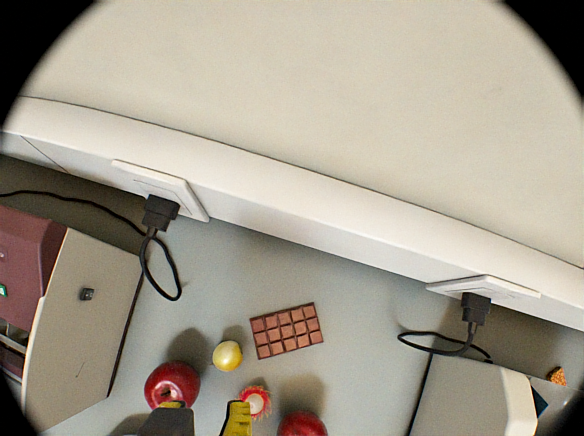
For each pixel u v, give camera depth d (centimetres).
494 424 29.4
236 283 47.1
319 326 46.6
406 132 19.0
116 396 41.3
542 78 11.6
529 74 11.8
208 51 16.6
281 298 47.5
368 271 50.2
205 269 47.0
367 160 23.5
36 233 22.2
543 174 18.1
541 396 32.5
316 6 12.2
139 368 42.6
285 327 45.6
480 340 50.0
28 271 22.9
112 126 26.3
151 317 44.5
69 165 31.4
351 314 48.3
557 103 12.5
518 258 28.5
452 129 17.3
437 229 28.0
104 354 37.1
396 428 45.2
